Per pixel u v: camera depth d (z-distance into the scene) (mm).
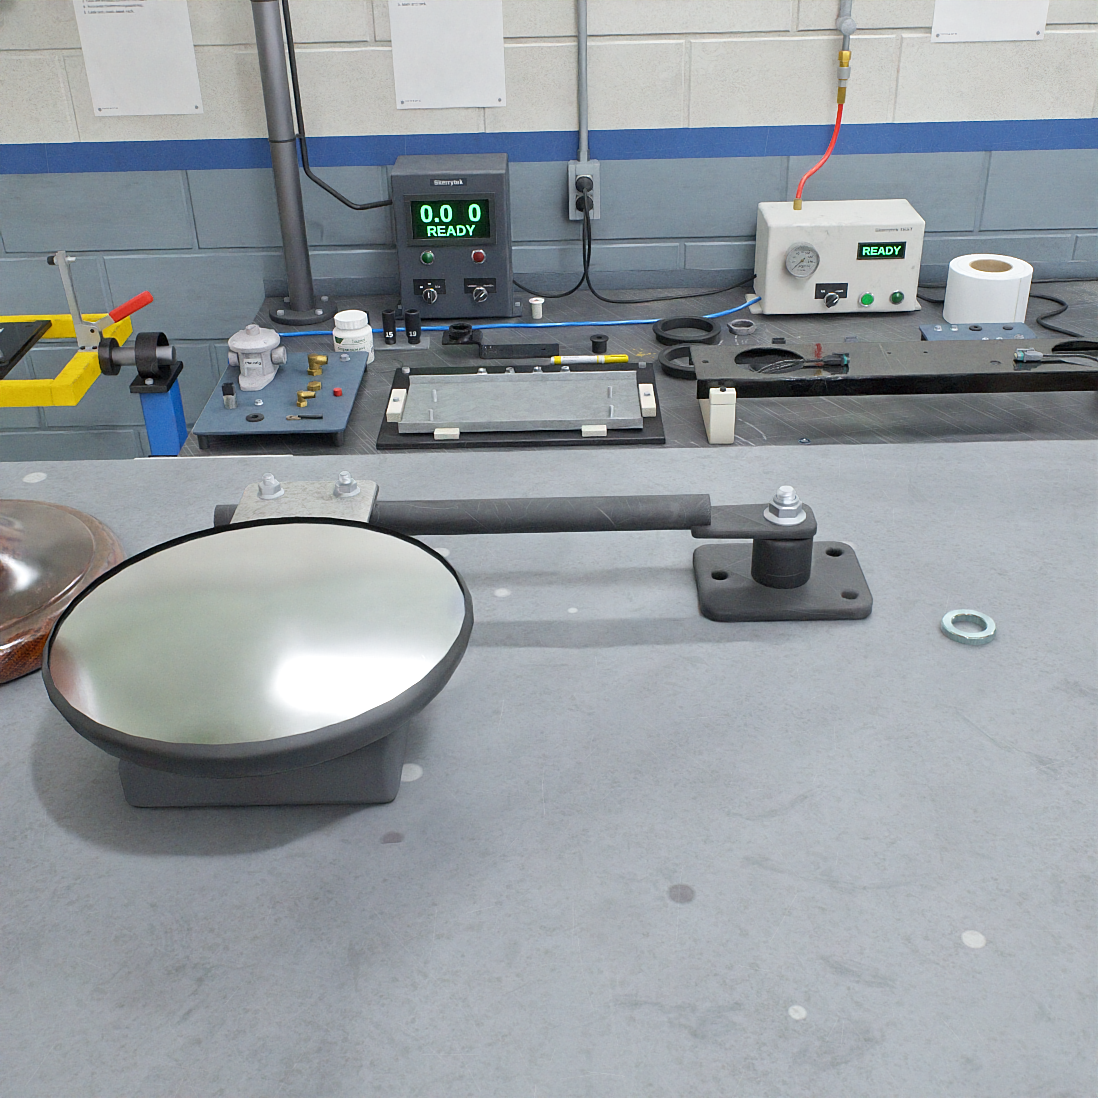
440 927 509
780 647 667
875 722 613
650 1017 470
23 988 488
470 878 532
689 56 2556
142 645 556
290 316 2651
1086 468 829
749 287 2778
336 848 548
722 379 2095
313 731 507
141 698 527
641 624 688
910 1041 458
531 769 589
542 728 615
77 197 2693
